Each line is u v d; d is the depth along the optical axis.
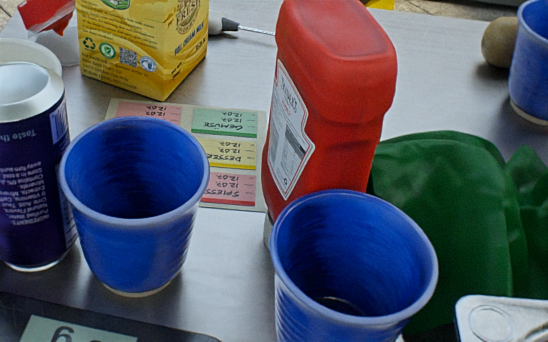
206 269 0.443
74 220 0.399
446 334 0.410
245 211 0.486
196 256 0.452
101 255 0.392
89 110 0.566
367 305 0.405
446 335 0.410
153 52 0.555
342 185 0.393
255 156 0.530
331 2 0.392
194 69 0.619
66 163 0.396
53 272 0.435
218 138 0.545
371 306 0.402
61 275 0.433
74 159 0.406
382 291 0.392
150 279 0.404
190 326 0.409
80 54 0.592
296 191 0.402
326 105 0.353
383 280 0.390
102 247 0.385
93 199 0.432
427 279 0.343
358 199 0.385
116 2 0.547
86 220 0.375
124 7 0.545
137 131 0.431
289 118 0.396
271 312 0.419
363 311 0.407
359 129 0.365
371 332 0.328
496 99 0.605
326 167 0.382
